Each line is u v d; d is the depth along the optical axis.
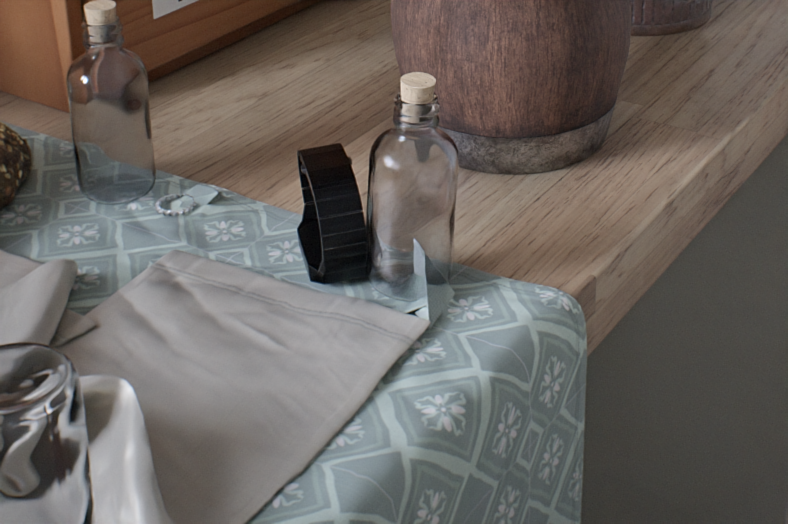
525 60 0.724
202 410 0.568
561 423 0.639
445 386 0.579
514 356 0.602
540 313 0.629
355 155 0.783
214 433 0.554
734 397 1.225
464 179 0.755
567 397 0.639
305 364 0.595
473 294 0.648
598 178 0.755
